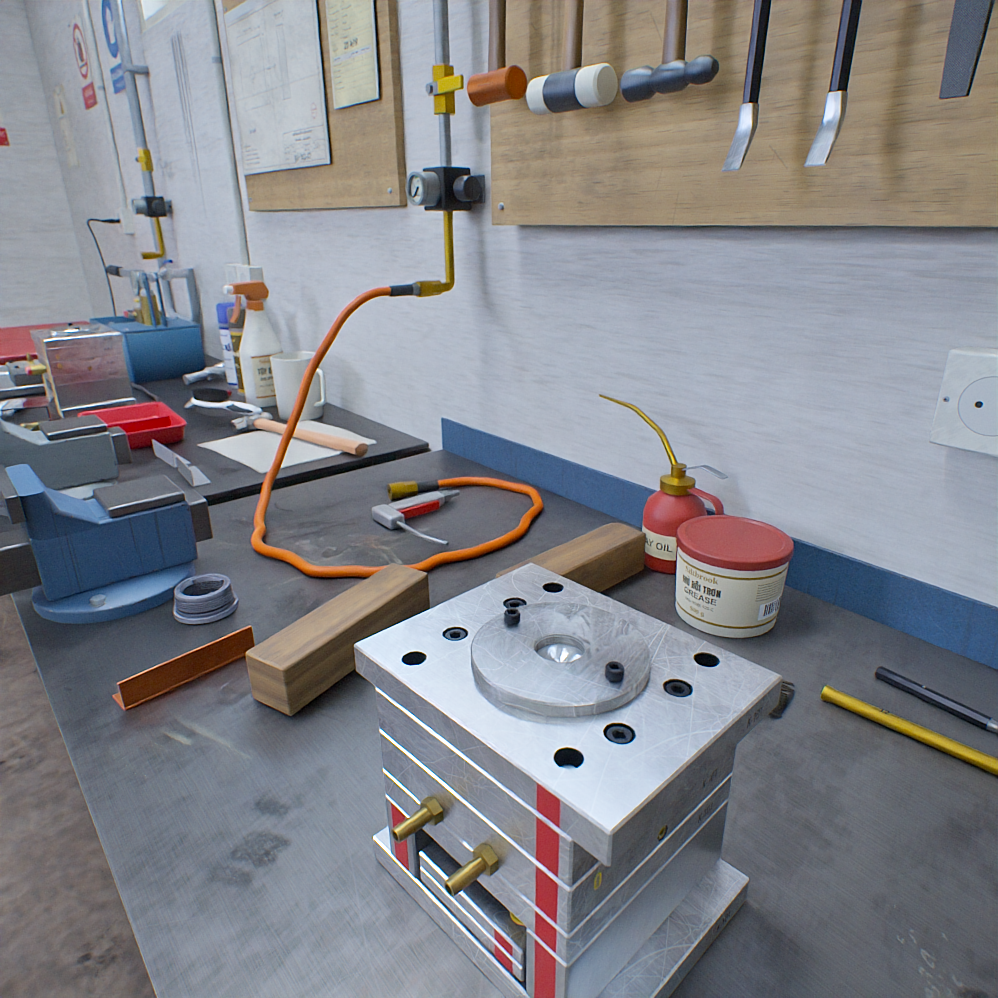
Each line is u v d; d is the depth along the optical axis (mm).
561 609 428
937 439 625
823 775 539
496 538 942
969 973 398
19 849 1504
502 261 1064
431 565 854
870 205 615
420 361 1305
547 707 347
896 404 678
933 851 474
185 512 815
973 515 650
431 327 1251
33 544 724
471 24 992
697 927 403
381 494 1096
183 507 812
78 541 750
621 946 372
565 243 957
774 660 679
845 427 722
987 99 535
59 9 2602
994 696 625
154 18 1930
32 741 1817
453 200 1034
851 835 487
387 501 1068
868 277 670
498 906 388
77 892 1407
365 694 635
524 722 345
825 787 528
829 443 739
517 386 1108
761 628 715
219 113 1728
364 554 900
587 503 1040
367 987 393
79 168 2959
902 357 664
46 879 1435
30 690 2014
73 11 2471
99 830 496
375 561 882
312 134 1355
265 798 522
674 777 312
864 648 696
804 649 695
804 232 706
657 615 757
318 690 627
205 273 2084
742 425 814
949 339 630
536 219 930
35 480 733
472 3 981
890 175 597
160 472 1200
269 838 488
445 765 367
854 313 688
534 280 1020
